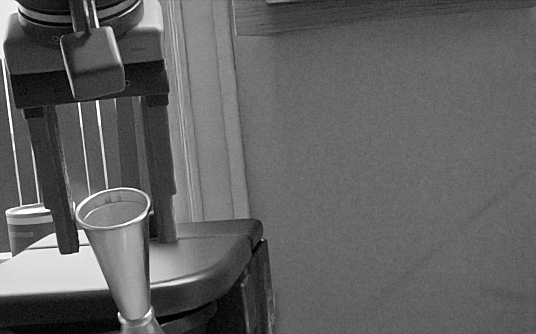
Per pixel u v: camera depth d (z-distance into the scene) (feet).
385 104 3.573
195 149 3.585
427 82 3.552
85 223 1.976
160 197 1.929
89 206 1.991
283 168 3.629
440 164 3.584
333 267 3.659
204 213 3.619
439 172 3.587
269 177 3.637
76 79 1.457
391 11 2.541
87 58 1.465
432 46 3.535
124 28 1.680
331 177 3.620
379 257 3.642
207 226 2.853
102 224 2.020
